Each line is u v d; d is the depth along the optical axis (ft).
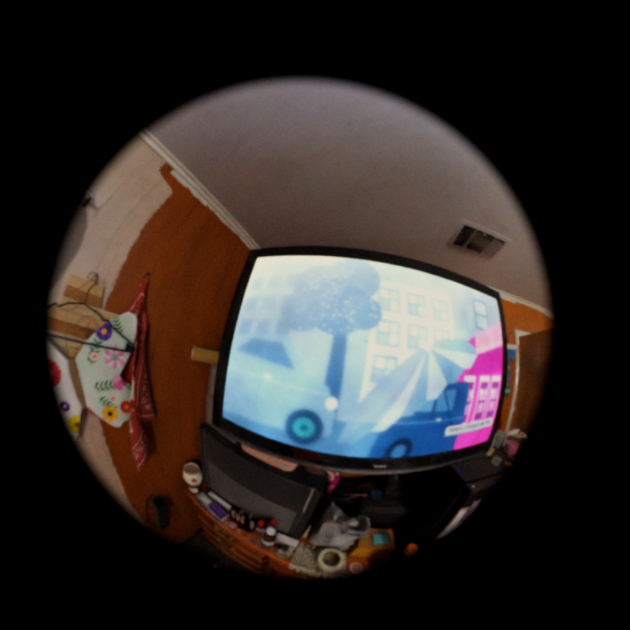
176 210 1.035
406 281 1.127
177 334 1.518
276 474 1.083
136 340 0.886
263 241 2.568
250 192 1.403
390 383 0.993
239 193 1.404
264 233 2.327
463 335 0.863
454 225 0.949
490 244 0.713
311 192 1.369
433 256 1.715
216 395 1.292
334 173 1.022
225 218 1.811
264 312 1.373
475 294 0.868
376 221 1.583
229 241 2.092
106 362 0.546
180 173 0.764
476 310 0.843
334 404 1.062
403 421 0.879
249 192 1.402
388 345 1.064
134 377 0.805
